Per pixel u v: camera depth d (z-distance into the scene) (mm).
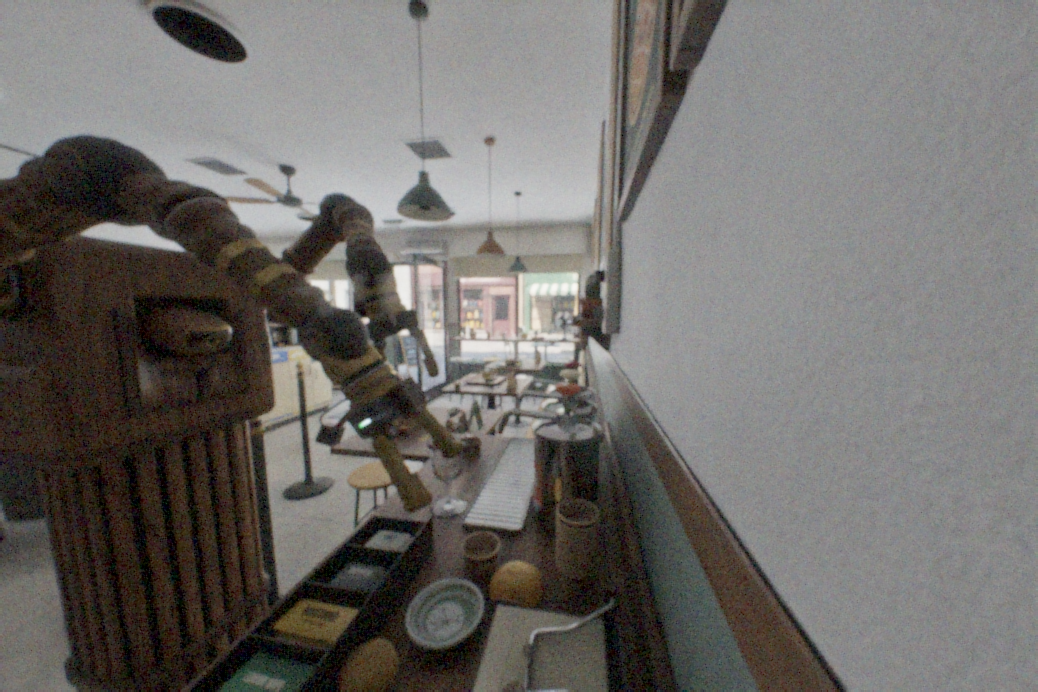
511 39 1615
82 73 1860
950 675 79
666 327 356
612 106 943
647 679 325
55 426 468
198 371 623
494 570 504
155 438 564
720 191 221
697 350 258
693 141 281
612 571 503
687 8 230
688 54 260
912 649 88
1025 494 66
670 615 314
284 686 313
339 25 1542
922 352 87
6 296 448
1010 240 70
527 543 564
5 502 1851
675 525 305
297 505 2248
